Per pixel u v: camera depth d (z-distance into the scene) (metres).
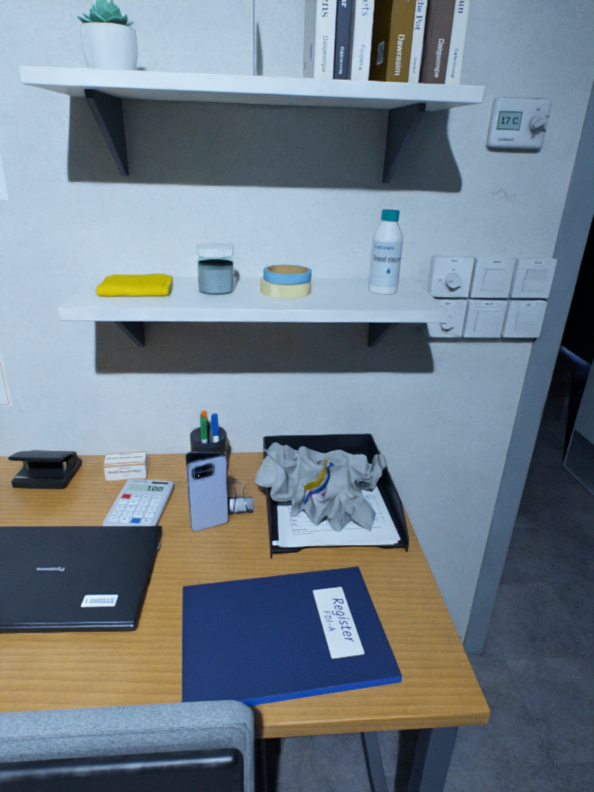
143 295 0.948
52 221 1.037
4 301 1.095
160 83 0.750
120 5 0.901
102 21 0.789
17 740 0.516
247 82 0.758
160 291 0.946
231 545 0.987
